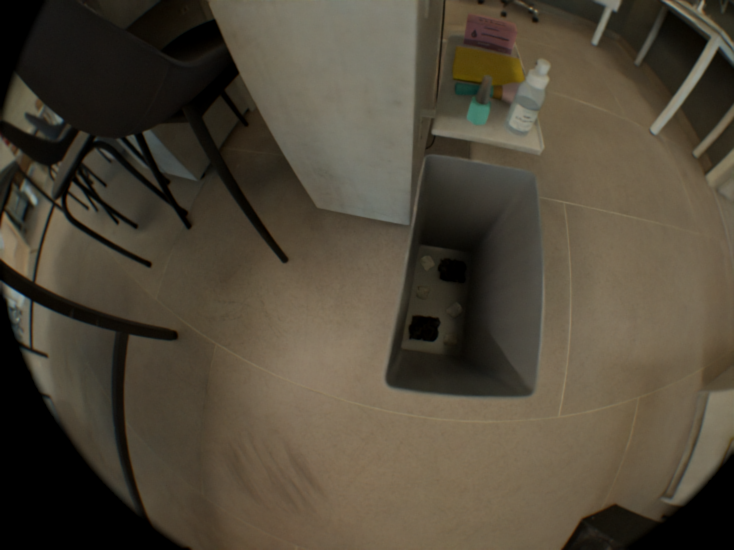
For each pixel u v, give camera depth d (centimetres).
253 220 46.3
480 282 46.9
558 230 62.4
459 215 44.5
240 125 84.9
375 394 43.2
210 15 49.9
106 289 45.6
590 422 34.2
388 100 28.8
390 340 20.9
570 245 60.0
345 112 31.8
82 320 14.4
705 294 44.5
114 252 54.2
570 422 35.6
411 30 20.3
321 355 47.2
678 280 50.3
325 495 27.3
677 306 45.7
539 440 34.4
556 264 57.5
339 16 19.8
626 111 95.4
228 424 34.4
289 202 67.0
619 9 132.7
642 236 60.1
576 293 53.1
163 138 49.9
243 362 44.3
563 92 97.1
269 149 77.5
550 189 69.3
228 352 45.0
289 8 18.9
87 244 53.3
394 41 21.7
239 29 20.9
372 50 23.0
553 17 166.3
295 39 22.4
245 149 78.0
